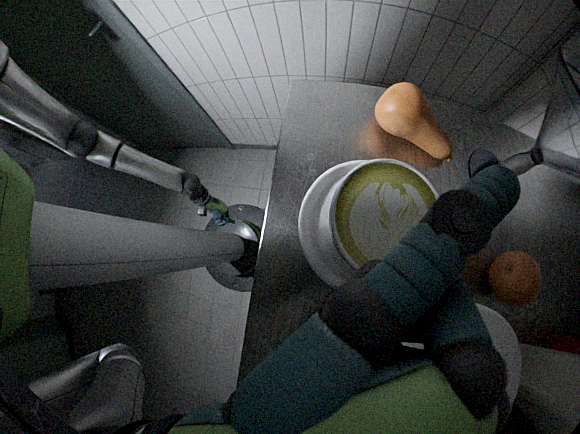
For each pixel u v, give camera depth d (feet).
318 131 0.742
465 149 0.597
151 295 4.012
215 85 2.144
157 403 3.526
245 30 1.305
